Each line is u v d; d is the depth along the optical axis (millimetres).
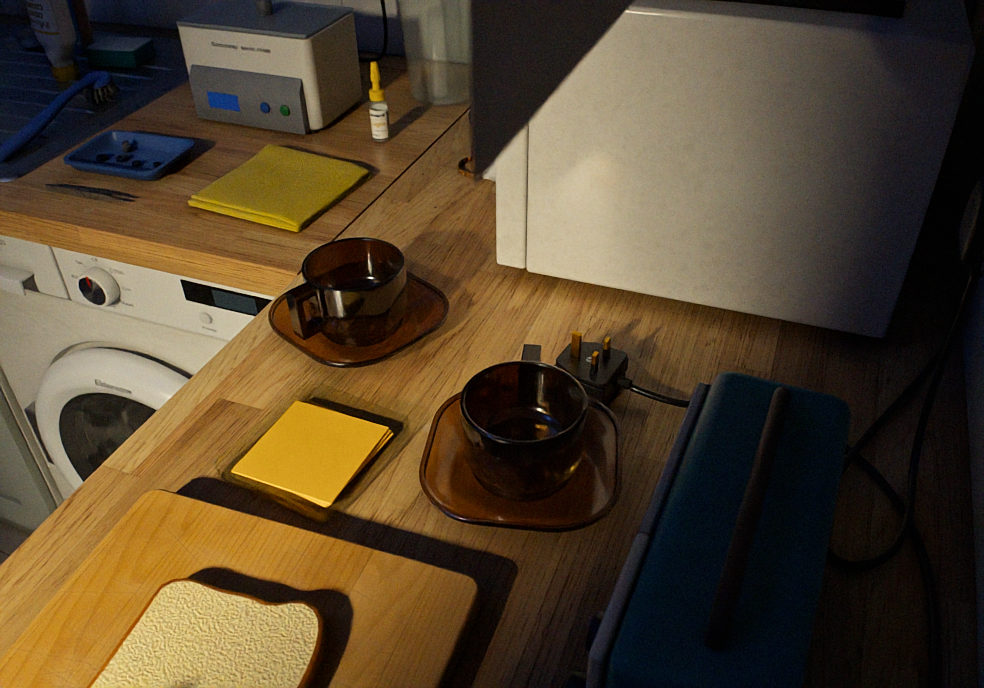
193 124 1155
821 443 470
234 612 498
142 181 1022
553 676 500
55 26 1242
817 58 616
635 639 376
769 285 737
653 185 722
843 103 628
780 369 720
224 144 1102
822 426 481
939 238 886
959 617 523
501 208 793
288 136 1119
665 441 654
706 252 741
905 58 593
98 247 946
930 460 633
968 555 561
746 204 702
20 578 560
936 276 829
